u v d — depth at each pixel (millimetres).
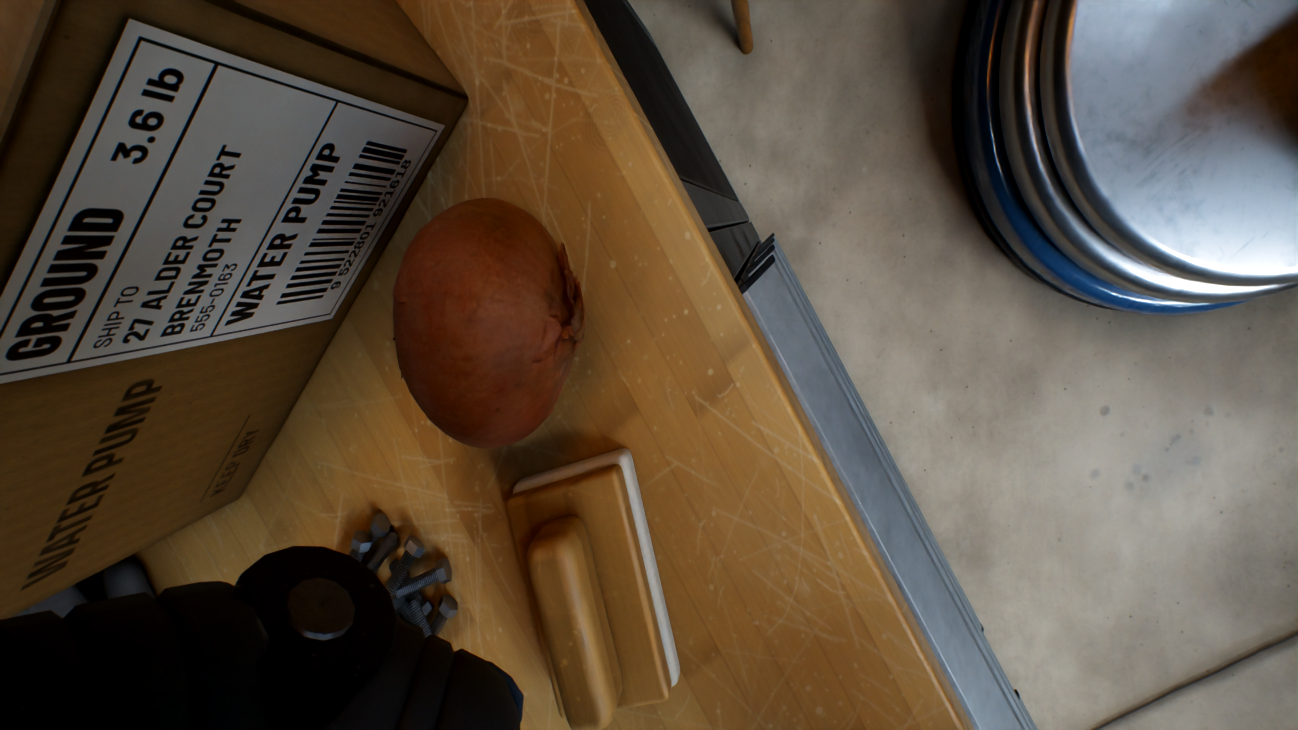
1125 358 1053
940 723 250
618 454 254
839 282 1140
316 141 191
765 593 259
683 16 1130
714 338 247
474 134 257
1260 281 766
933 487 1157
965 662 382
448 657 83
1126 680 1133
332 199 216
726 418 251
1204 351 1026
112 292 165
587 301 257
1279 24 722
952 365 1117
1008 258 1069
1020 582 1148
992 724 380
